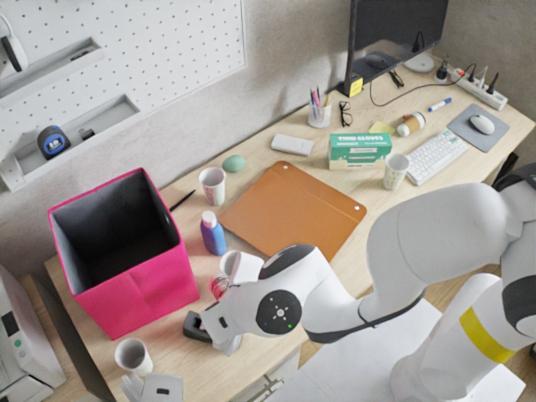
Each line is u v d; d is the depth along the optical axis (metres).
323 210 1.283
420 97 1.646
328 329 0.672
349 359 1.009
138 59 1.028
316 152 1.469
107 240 1.187
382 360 1.002
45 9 0.791
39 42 0.828
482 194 0.424
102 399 1.121
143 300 1.008
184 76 1.193
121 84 1.041
